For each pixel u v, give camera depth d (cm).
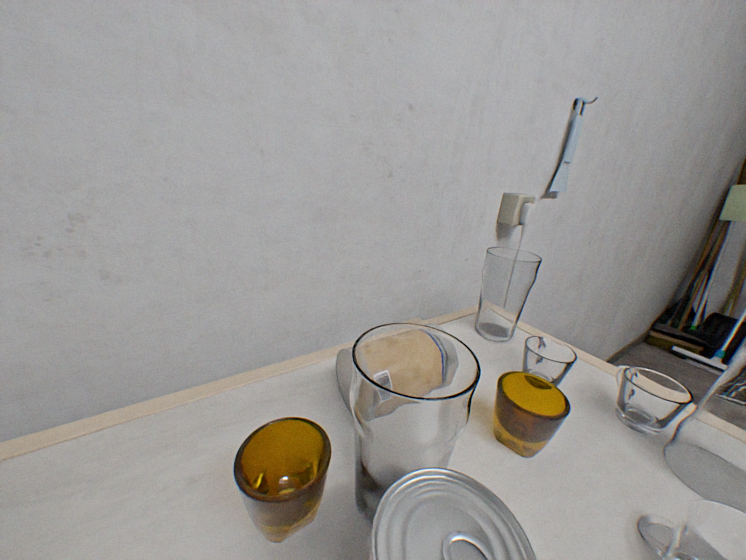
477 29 50.1
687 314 220.0
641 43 80.7
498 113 59.8
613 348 193.1
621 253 134.1
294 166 41.4
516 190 72.5
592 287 128.4
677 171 137.5
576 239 101.9
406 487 16.3
